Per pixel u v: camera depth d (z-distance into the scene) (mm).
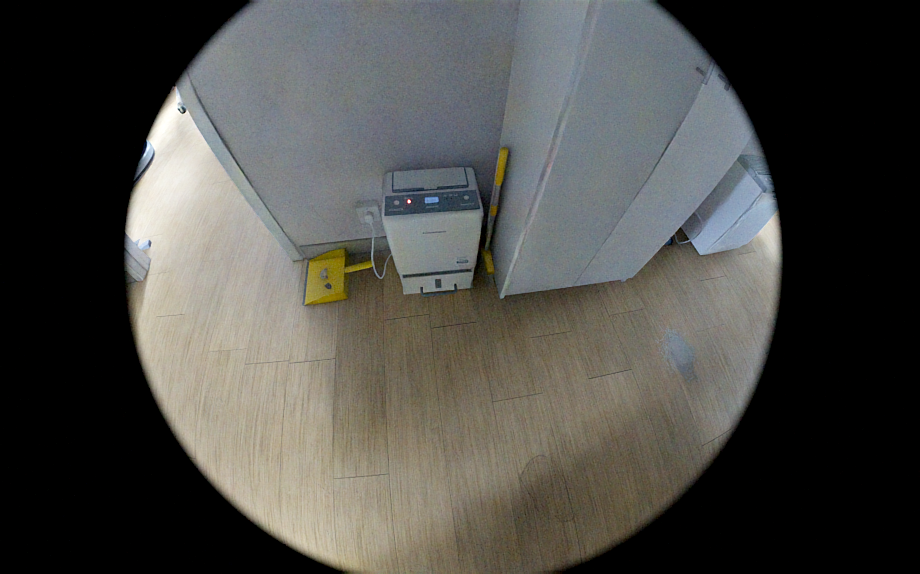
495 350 1104
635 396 1000
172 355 1050
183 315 1156
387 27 640
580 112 522
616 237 914
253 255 1343
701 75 463
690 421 936
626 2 358
